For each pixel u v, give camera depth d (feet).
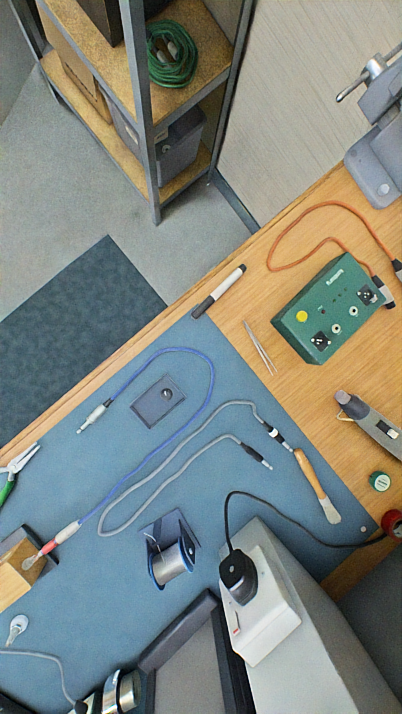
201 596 1.483
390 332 1.547
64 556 1.422
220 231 4.304
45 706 1.468
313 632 0.897
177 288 4.291
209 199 4.250
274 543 1.354
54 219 4.020
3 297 4.017
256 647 0.926
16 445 1.362
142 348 1.398
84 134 3.984
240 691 1.118
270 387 1.490
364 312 1.337
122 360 1.391
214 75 2.404
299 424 1.525
